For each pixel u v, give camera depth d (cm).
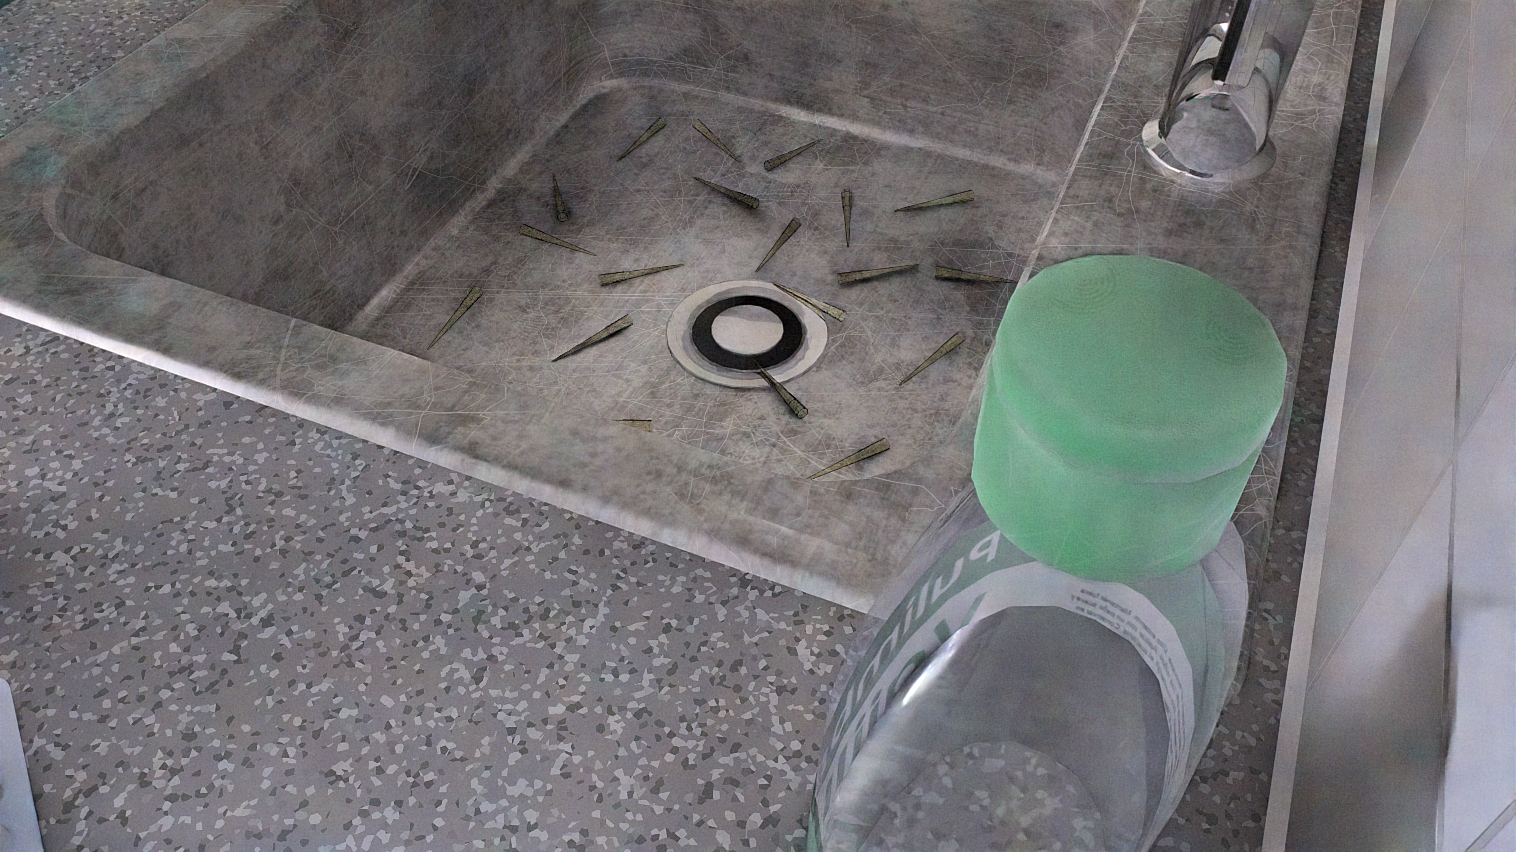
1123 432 13.4
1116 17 70.0
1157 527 14.3
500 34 74.8
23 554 36.1
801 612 34.9
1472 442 24.6
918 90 79.3
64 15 58.3
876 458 61.9
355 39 63.1
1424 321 32.1
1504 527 21.2
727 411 64.2
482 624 34.5
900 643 22.7
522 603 35.0
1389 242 40.7
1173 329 14.4
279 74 58.9
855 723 22.4
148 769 31.4
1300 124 52.0
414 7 66.8
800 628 34.5
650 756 31.7
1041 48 74.3
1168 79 54.5
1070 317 14.5
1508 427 22.7
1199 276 15.1
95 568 35.8
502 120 77.2
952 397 65.0
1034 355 14.1
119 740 31.9
